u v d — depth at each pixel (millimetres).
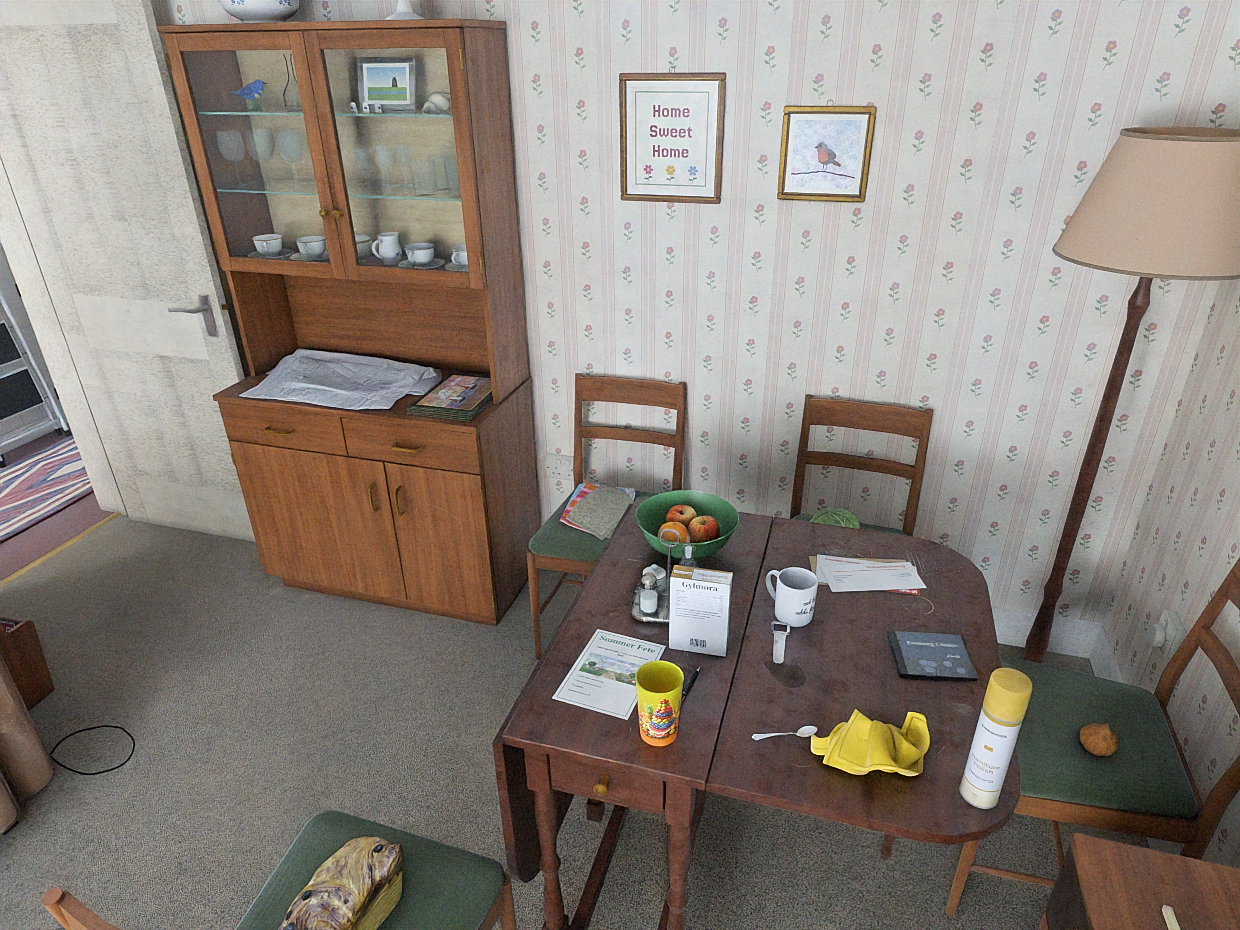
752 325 2439
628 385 2610
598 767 1376
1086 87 1933
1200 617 1741
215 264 2737
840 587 1739
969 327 2261
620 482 2838
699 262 2398
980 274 2190
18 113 2664
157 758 2284
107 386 3125
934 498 2526
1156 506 2252
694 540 1817
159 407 3085
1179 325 2108
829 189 2192
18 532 3357
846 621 1642
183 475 3221
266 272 2512
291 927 1228
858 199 2173
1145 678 2175
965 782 1246
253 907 1396
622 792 1388
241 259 2517
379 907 1342
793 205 2248
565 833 2053
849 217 2220
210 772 2238
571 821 2084
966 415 2377
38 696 2479
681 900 1493
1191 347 2123
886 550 1872
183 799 2158
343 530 2723
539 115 2336
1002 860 1972
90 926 988
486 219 2276
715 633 1528
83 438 3352
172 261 2751
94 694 2515
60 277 2926
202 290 2766
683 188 2302
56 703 2482
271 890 1422
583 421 2767
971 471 2451
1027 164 2041
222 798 2160
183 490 3261
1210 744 1782
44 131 2657
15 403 3951
